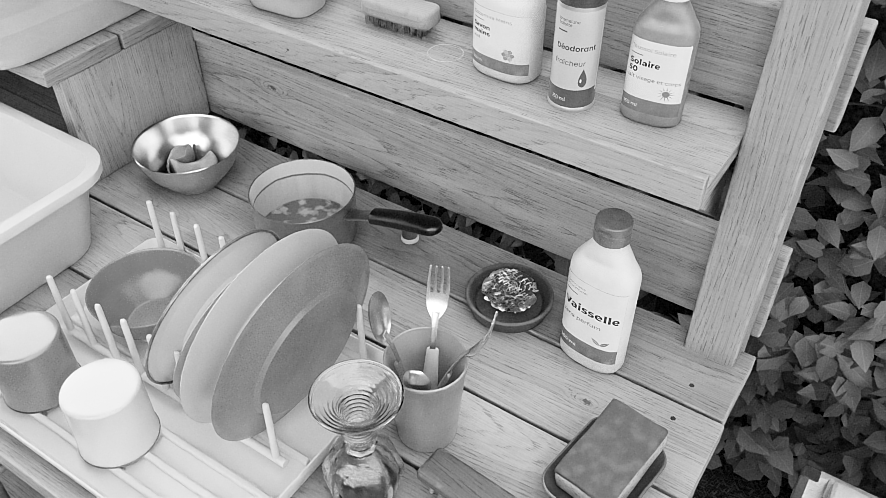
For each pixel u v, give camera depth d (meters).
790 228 1.280
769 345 1.403
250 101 1.306
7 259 1.003
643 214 0.997
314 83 1.200
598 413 0.925
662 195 0.771
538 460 0.880
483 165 1.100
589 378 0.962
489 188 1.118
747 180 0.825
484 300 1.045
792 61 0.735
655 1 0.758
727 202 0.852
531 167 1.055
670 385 0.954
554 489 0.845
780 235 0.849
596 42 0.802
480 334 1.013
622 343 0.933
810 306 1.369
